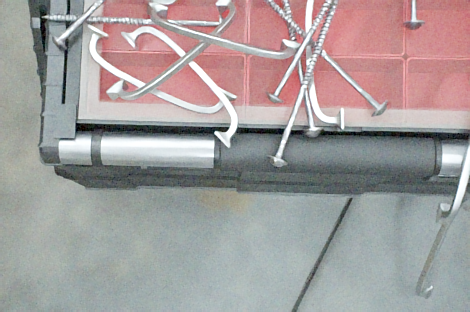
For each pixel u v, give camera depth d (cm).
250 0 65.4
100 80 66.7
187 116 66.1
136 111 66.3
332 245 82.4
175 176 73.5
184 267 82.2
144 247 82.6
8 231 83.1
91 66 62.4
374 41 67.0
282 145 58.6
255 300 81.6
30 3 62.8
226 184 78.4
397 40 64.5
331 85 66.5
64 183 83.8
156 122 60.3
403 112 61.3
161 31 67.4
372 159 59.5
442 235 74.3
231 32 67.3
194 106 59.8
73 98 60.7
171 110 66.2
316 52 59.3
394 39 65.7
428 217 82.8
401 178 70.6
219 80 66.6
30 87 85.6
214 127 60.6
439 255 82.2
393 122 61.2
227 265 82.2
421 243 82.4
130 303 81.7
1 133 84.8
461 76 66.5
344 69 65.9
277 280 81.9
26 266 82.4
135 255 82.5
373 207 83.0
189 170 64.4
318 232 82.7
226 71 66.8
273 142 59.9
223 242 82.6
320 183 73.1
